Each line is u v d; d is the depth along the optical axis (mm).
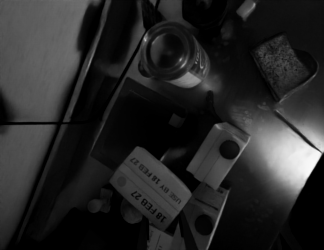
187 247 215
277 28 578
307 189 1328
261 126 593
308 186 1326
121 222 716
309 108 562
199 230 433
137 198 247
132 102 578
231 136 424
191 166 448
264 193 595
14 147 597
